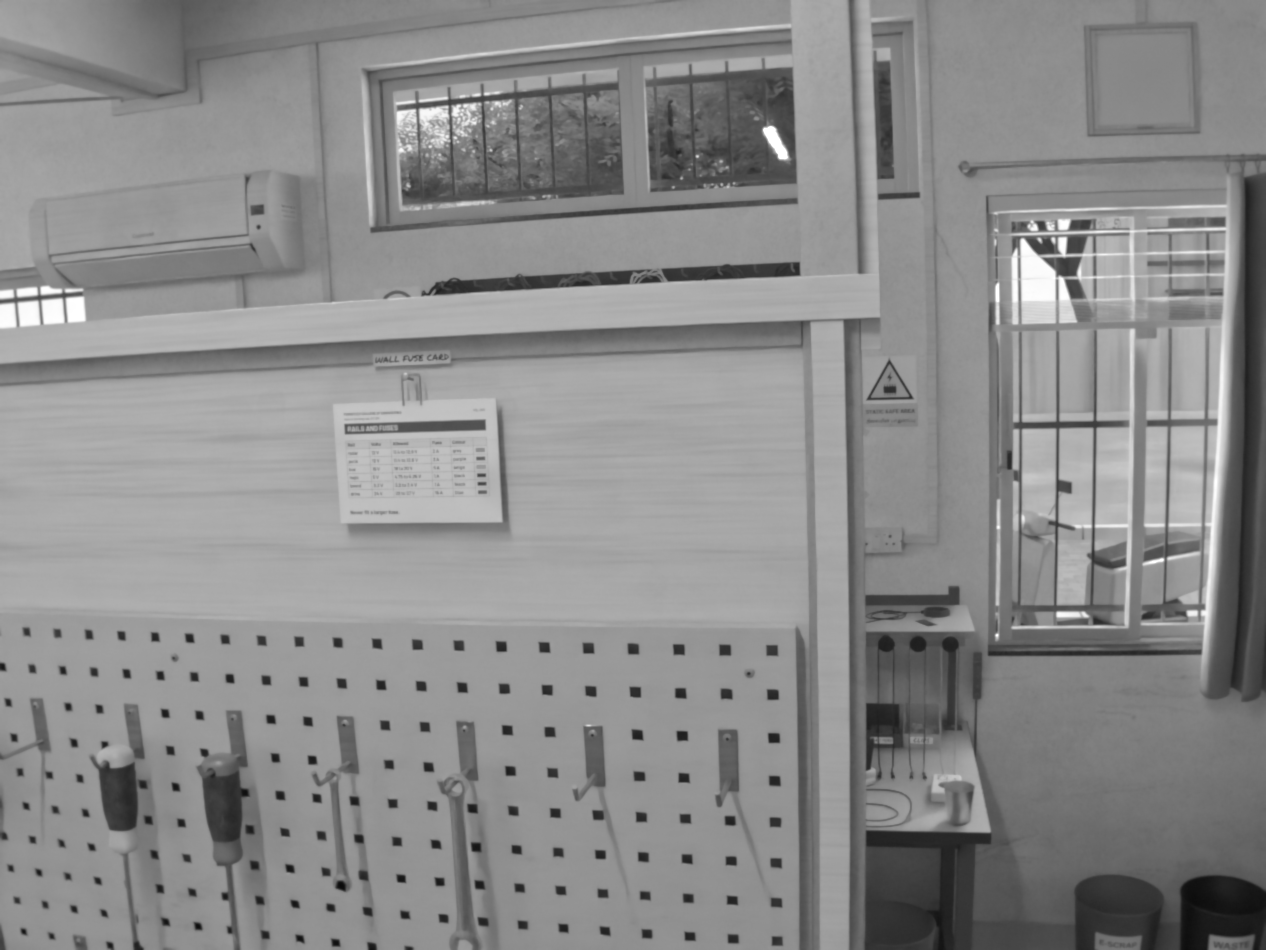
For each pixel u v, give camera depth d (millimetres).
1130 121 2911
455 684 982
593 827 978
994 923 3324
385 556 997
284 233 3308
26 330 1014
